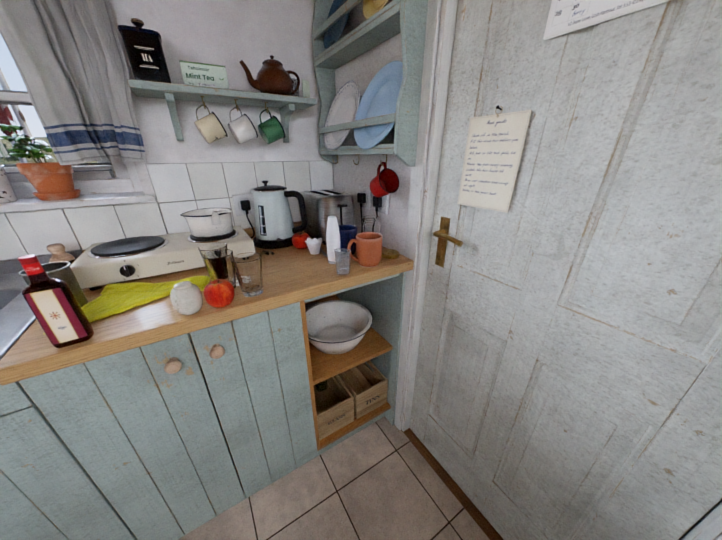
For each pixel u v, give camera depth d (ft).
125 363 1.894
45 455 1.838
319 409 4.038
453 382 3.076
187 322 1.908
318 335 3.878
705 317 1.371
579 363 1.895
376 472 3.614
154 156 2.990
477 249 2.401
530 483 2.490
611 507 1.931
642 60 1.334
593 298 1.752
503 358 2.421
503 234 2.163
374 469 3.649
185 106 2.976
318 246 3.087
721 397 1.365
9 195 2.584
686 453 1.526
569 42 1.565
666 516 1.670
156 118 2.888
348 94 3.270
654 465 1.663
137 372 1.958
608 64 1.437
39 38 2.222
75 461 1.959
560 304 1.925
